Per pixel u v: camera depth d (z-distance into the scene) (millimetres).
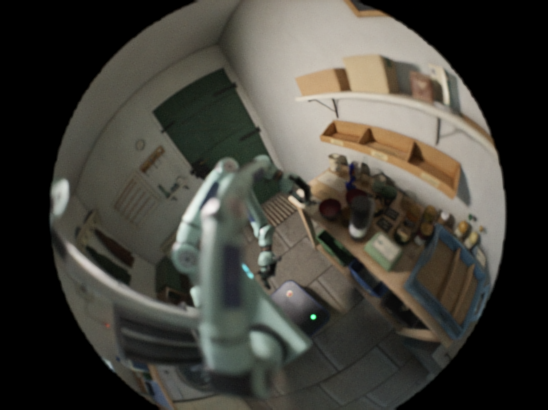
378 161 642
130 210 1124
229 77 995
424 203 475
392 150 470
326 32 206
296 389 522
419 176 339
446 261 268
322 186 868
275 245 1668
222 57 777
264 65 682
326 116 735
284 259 1507
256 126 1512
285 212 1934
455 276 195
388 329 638
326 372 592
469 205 176
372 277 907
